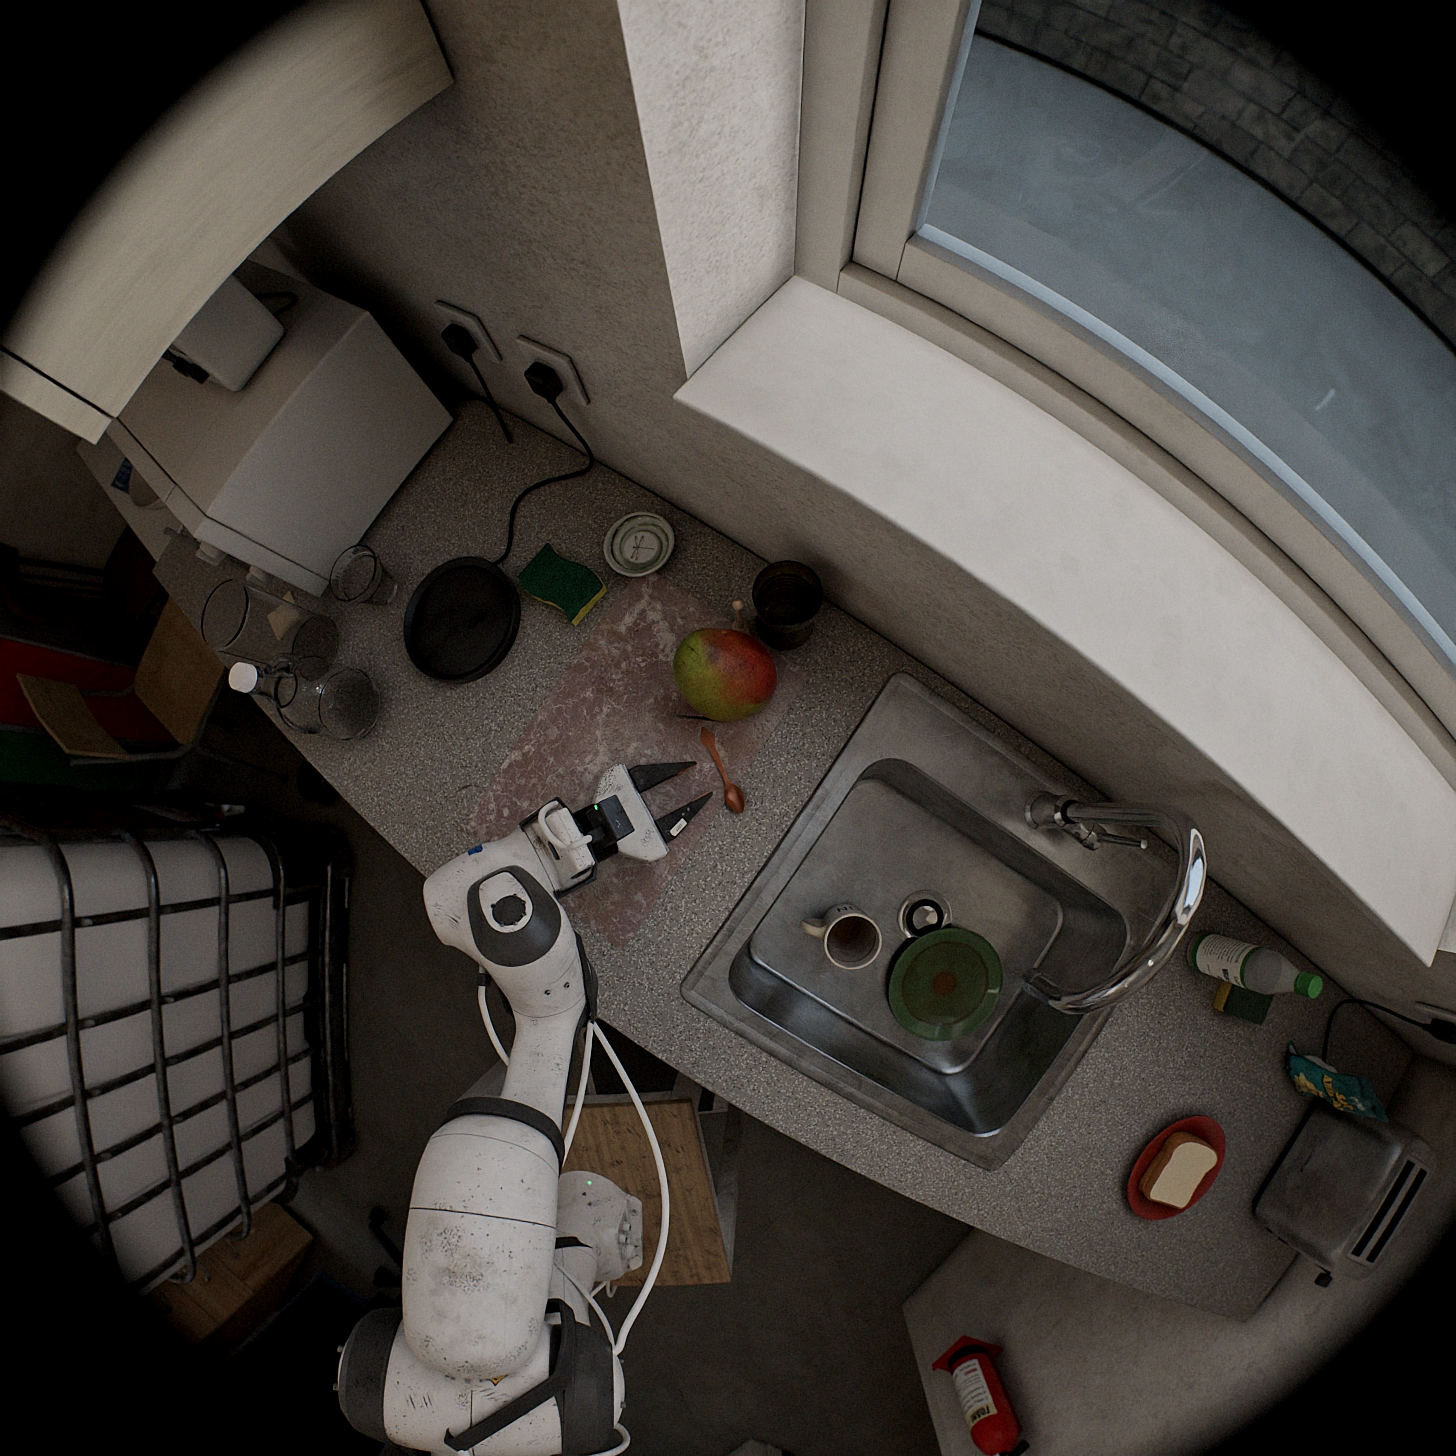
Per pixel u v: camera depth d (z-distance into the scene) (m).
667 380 0.481
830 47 0.248
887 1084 0.687
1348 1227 0.452
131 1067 0.745
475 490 0.782
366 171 0.353
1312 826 0.406
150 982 0.822
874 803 0.889
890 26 0.227
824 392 0.457
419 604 0.743
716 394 0.457
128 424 0.524
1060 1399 0.751
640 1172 0.774
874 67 0.258
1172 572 0.436
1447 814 0.404
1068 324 0.384
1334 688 0.423
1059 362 0.417
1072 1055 0.671
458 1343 0.218
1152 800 0.631
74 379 0.161
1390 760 0.413
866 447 0.450
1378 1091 0.641
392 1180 1.448
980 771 0.723
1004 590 0.433
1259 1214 0.597
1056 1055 0.676
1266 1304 0.589
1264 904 0.643
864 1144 0.661
